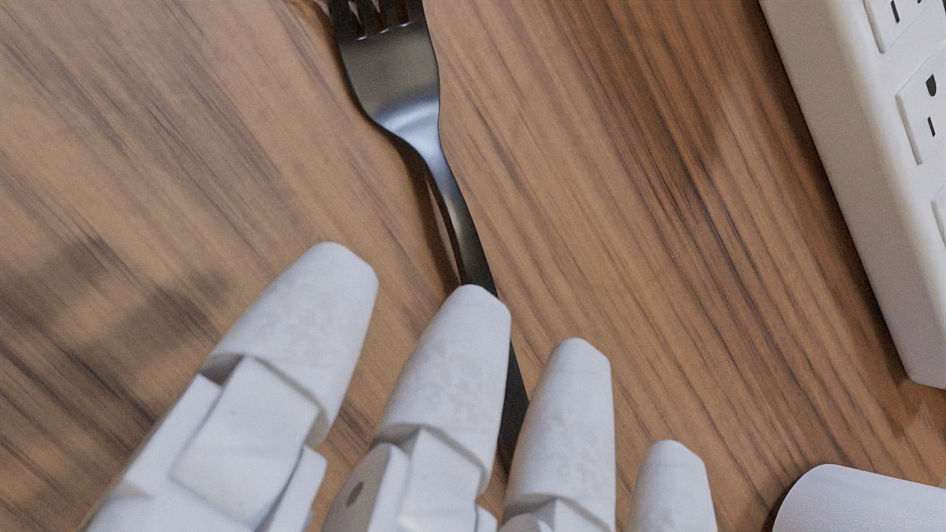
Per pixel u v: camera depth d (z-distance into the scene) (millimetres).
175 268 162
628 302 233
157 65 156
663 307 241
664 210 237
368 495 72
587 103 217
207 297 166
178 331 164
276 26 168
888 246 273
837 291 290
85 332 154
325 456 185
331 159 178
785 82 261
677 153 238
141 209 158
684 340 248
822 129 259
